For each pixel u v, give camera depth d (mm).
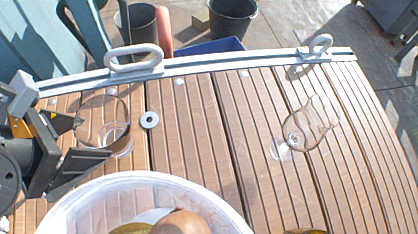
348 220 318
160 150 376
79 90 432
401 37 1596
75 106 412
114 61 843
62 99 419
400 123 1114
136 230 247
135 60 1259
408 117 1140
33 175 207
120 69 430
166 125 399
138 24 1280
